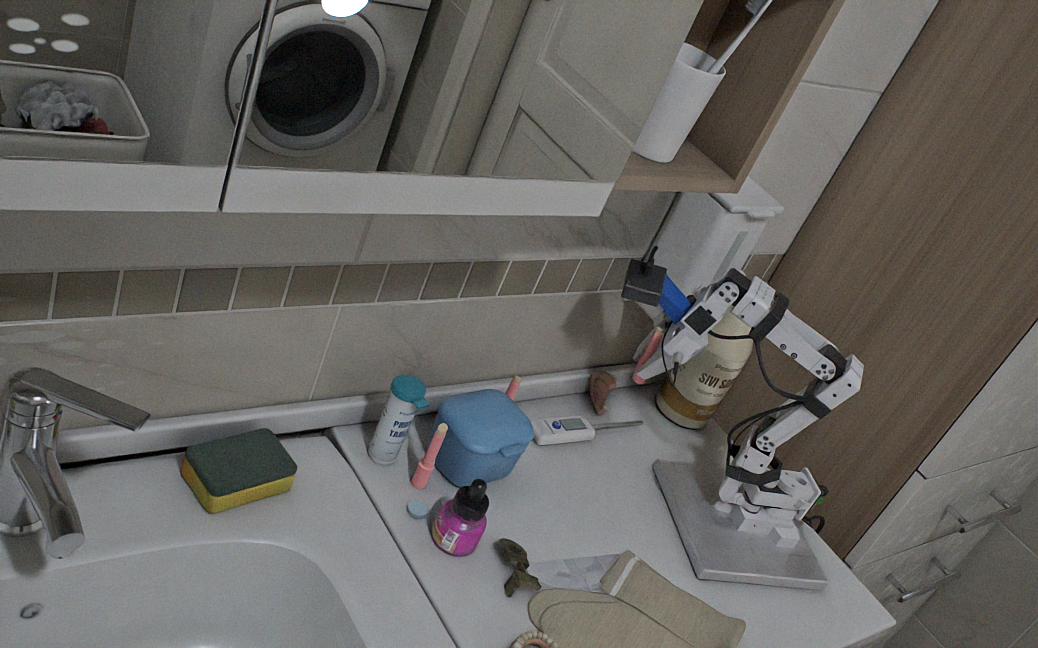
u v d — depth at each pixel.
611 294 1.276
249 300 0.963
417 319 1.110
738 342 1.310
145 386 0.964
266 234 0.921
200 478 0.964
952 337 1.251
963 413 1.248
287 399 1.083
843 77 1.235
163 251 0.874
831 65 1.206
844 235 1.360
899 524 1.364
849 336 1.365
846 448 1.381
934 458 1.282
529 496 1.160
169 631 0.983
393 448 1.098
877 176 1.315
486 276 1.124
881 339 1.327
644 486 1.254
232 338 0.983
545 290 1.198
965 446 1.288
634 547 1.158
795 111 1.229
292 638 0.999
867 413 1.352
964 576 1.743
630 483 1.248
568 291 1.224
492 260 1.113
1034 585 1.650
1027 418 1.356
